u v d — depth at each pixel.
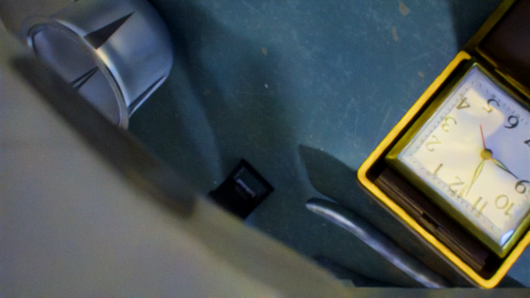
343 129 0.455
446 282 0.478
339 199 0.502
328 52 0.422
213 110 0.530
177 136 0.584
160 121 0.586
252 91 0.488
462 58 0.354
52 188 0.091
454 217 0.332
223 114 0.525
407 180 0.338
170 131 0.586
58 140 0.092
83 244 0.089
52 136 0.092
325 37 0.416
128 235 0.088
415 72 0.391
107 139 0.107
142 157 0.112
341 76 0.427
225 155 0.557
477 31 0.344
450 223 0.342
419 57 0.383
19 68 0.099
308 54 0.433
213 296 0.085
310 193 0.519
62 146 0.092
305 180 0.513
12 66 0.099
